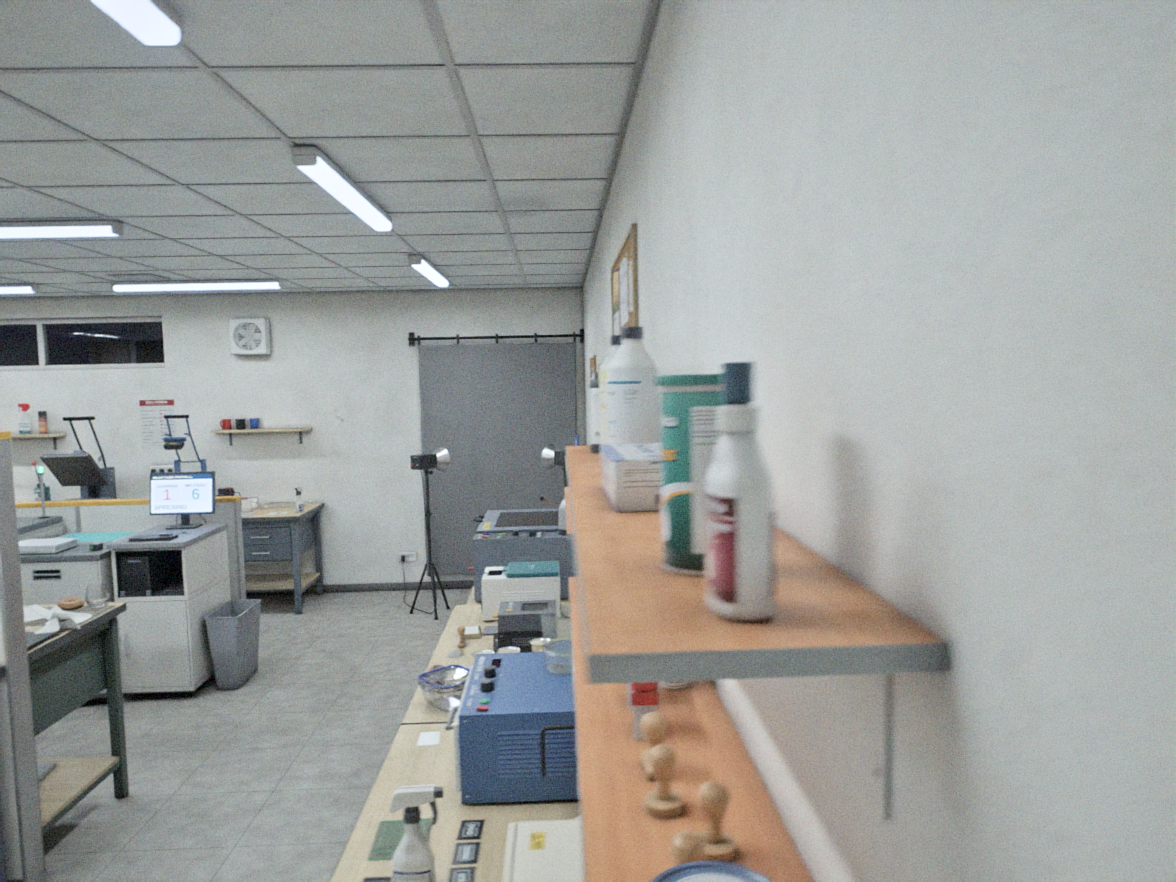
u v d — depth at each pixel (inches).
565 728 68.74
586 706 47.93
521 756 71.72
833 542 27.87
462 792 71.85
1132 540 13.25
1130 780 13.44
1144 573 12.99
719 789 32.48
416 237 177.62
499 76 84.12
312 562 285.55
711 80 47.09
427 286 270.71
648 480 39.26
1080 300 14.41
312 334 279.35
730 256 43.15
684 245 58.42
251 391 280.14
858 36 24.48
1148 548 12.89
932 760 20.72
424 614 256.95
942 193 19.43
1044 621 15.73
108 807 143.15
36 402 277.90
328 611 262.70
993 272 17.25
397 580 287.11
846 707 26.99
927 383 20.47
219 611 202.42
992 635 17.66
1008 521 16.91
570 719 71.67
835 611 22.36
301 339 279.35
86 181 123.18
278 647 227.94
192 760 160.39
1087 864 14.61
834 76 26.64
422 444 279.64
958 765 19.34
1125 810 13.57
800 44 30.17
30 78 81.86
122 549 187.37
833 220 27.07
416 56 78.45
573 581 77.33
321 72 81.97
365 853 65.27
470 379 278.50
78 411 278.63
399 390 281.89
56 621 128.76
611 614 22.54
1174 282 12.21
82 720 180.85
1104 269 13.76
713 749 42.08
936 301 19.88
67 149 106.46
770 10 34.15
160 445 280.44
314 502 283.91
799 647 19.53
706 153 49.18
